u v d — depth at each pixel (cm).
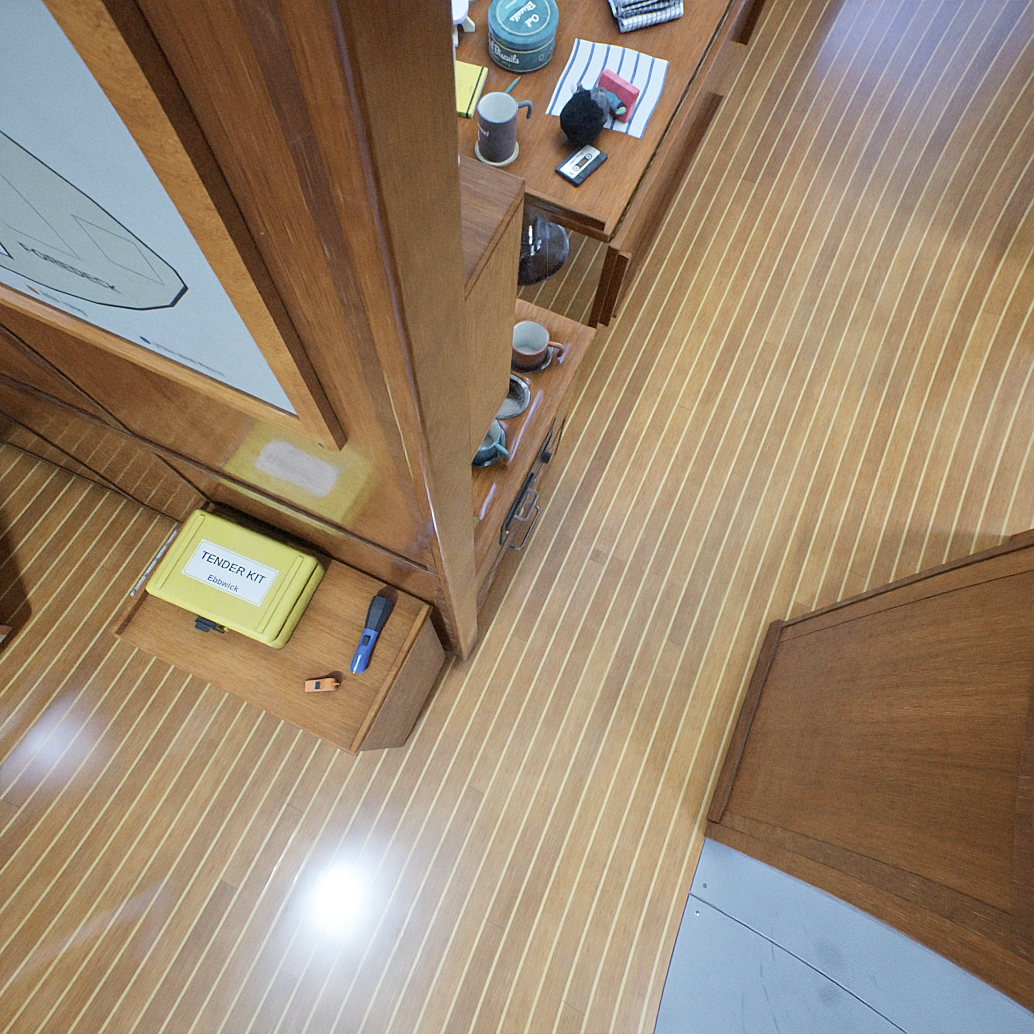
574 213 134.9
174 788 167.7
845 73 247.5
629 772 169.7
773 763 145.8
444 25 24.6
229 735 171.7
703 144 238.6
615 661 178.7
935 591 115.7
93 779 168.4
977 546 190.7
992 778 88.6
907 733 106.4
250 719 173.0
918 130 238.9
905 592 124.5
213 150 28.0
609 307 155.2
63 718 173.0
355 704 109.6
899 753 106.2
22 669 177.0
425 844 163.9
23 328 68.3
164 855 163.0
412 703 150.5
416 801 167.0
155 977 155.9
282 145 25.7
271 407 52.2
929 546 190.5
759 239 225.4
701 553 189.0
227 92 24.7
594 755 170.9
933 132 238.4
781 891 161.9
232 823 165.2
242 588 107.2
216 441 75.9
